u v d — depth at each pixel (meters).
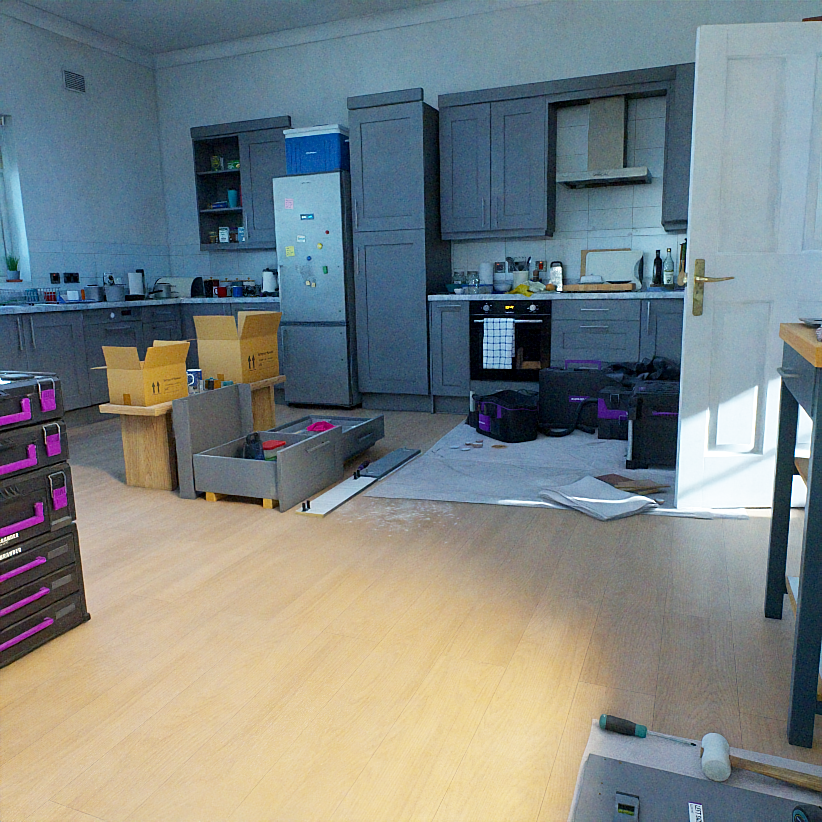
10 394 1.901
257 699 1.763
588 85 4.762
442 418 5.205
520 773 1.479
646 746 1.552
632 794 1.360
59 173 5.575
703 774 1.461
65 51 5.572
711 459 3.039
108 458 4.245
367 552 2.693
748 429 3.013
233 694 1.787
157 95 6.499
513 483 3.519
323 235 5.332
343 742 1.592
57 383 2.040
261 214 5.933
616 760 1.481
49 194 5.499
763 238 2.866
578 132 5.154
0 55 5.064
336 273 5.348
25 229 5.318
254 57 6.053
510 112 5.001
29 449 1.946
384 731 1.627
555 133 5.178
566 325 4.860
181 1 5.164
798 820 1.257
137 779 1.489
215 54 6.178
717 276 2.896
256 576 2.498
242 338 4.023
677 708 1.687
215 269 6.589
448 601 2.271
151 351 3.371
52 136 5.499
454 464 3.894
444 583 2.405
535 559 2.589
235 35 5.904
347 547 2.748
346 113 5.824
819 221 2.847
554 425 4.754
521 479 3.581
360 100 5.119
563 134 5.196
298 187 5.340
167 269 6.745
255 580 2.465
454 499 3.282
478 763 1.513
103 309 5.304
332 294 5.393
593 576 2.432
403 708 1.712
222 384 3.910
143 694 1.796
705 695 1.736
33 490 1.982
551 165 5.099
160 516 3.166
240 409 3.841
